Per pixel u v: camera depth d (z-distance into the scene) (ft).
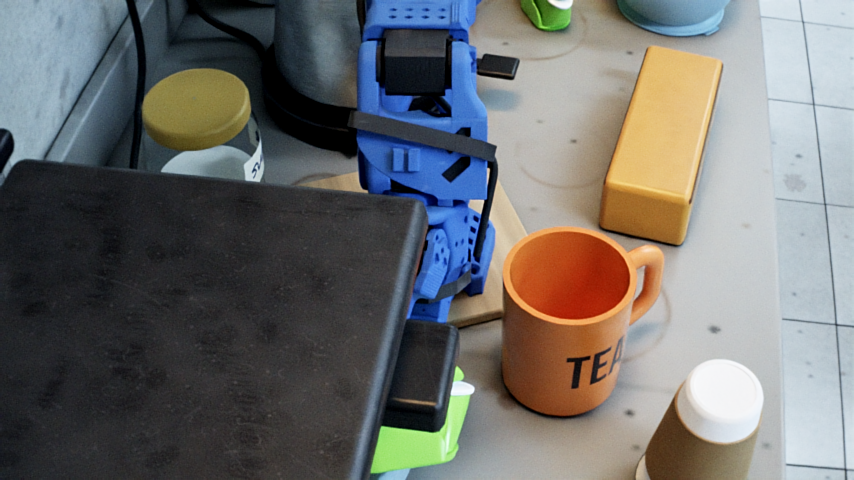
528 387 2.474
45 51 2.766
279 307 1.349
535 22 3.485
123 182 1.498
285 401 1.257
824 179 7.429
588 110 3.226
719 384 2.127
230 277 1.382
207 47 3.445
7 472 1.187
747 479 2.394
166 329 1.327
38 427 1.229
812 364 6.378
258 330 1.326
